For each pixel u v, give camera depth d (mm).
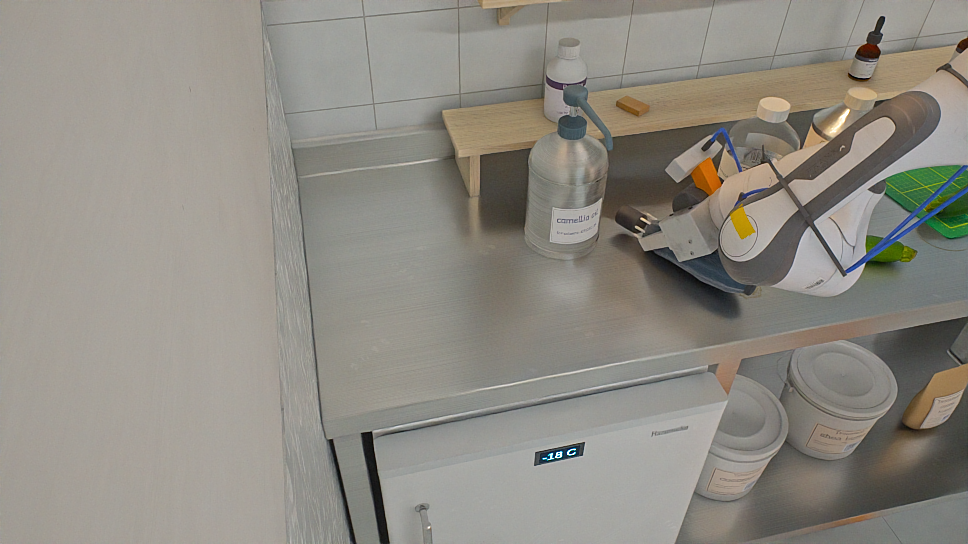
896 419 1737
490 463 945
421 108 1250
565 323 1002
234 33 630
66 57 194
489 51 1210
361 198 1217
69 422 158
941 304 1032
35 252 154
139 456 199
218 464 294
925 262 1097
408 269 1085
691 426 1003
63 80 189
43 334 152
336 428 895
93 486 165
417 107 1247
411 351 963
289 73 1154
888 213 1187
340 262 1096
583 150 1008
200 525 252
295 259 884
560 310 1021
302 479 574
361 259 1101
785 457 1657
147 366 219
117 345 196
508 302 1032
